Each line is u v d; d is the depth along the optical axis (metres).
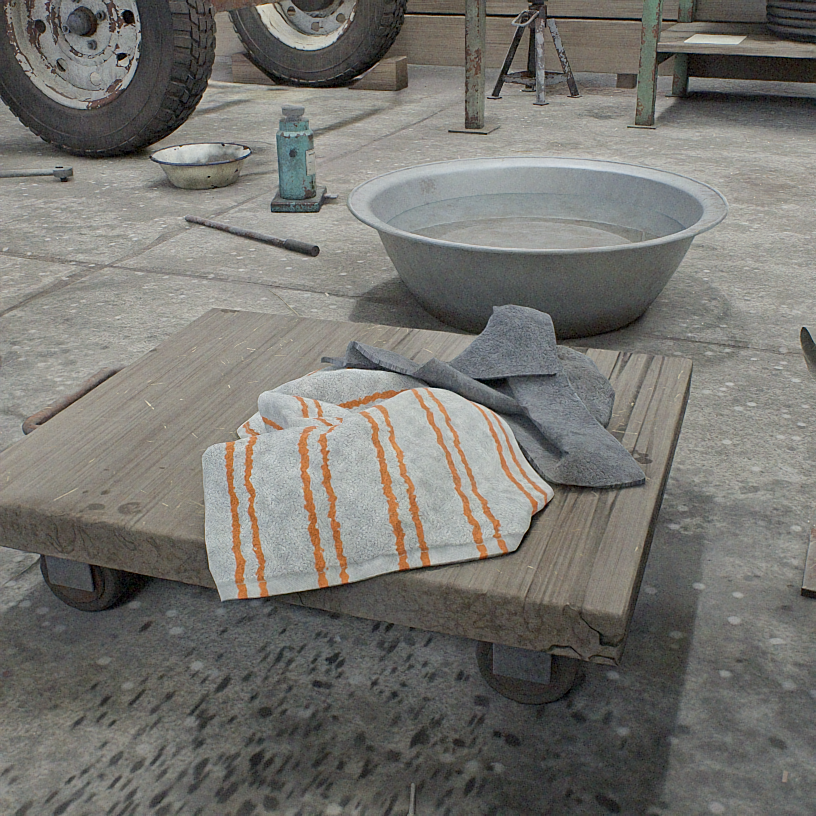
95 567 0.840
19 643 0.833
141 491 0.792
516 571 0.692
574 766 0.708
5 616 0.865
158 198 2.089
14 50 2.379
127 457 0.841
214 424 0.893
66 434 0.879
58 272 1.676
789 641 0.823
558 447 0.819
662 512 0.999
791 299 1.521
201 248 1.782
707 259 1.693
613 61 3.182
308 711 0.759
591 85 3.285
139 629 0.848
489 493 0.750
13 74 2.394
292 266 1.687
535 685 0.748
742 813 0.669
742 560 0.925
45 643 0.833
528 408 0.855
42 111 2.401
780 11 2.569
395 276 1.635
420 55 3.402
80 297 1.566
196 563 0.741
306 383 0.854
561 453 0.829
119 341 1.408
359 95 3.166
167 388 0.960
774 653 0.810
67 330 1.447
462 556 0.700
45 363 1.343
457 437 0.787
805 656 0.806
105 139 2.364
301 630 0.844
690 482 1.049
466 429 0.798
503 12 3.249
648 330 1.423
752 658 0.805
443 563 0.697
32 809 0.679
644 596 0.879
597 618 0.654
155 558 0.752
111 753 0.724
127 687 0.785
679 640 0.826
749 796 0.681
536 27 2.961
